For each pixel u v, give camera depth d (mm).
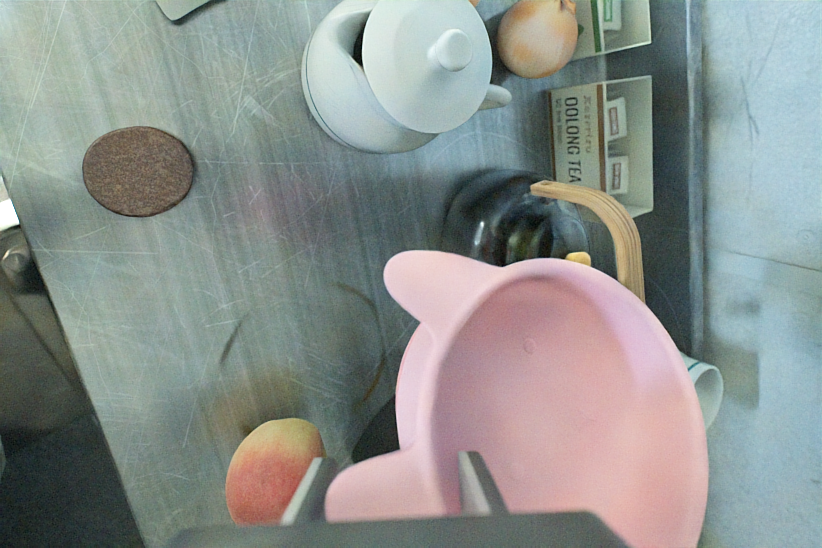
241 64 303
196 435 319
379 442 366
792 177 373
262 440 301
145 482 306
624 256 272
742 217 418
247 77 306
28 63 248
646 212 478
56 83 255
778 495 452
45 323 828
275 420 328
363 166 357
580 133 416
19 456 987
